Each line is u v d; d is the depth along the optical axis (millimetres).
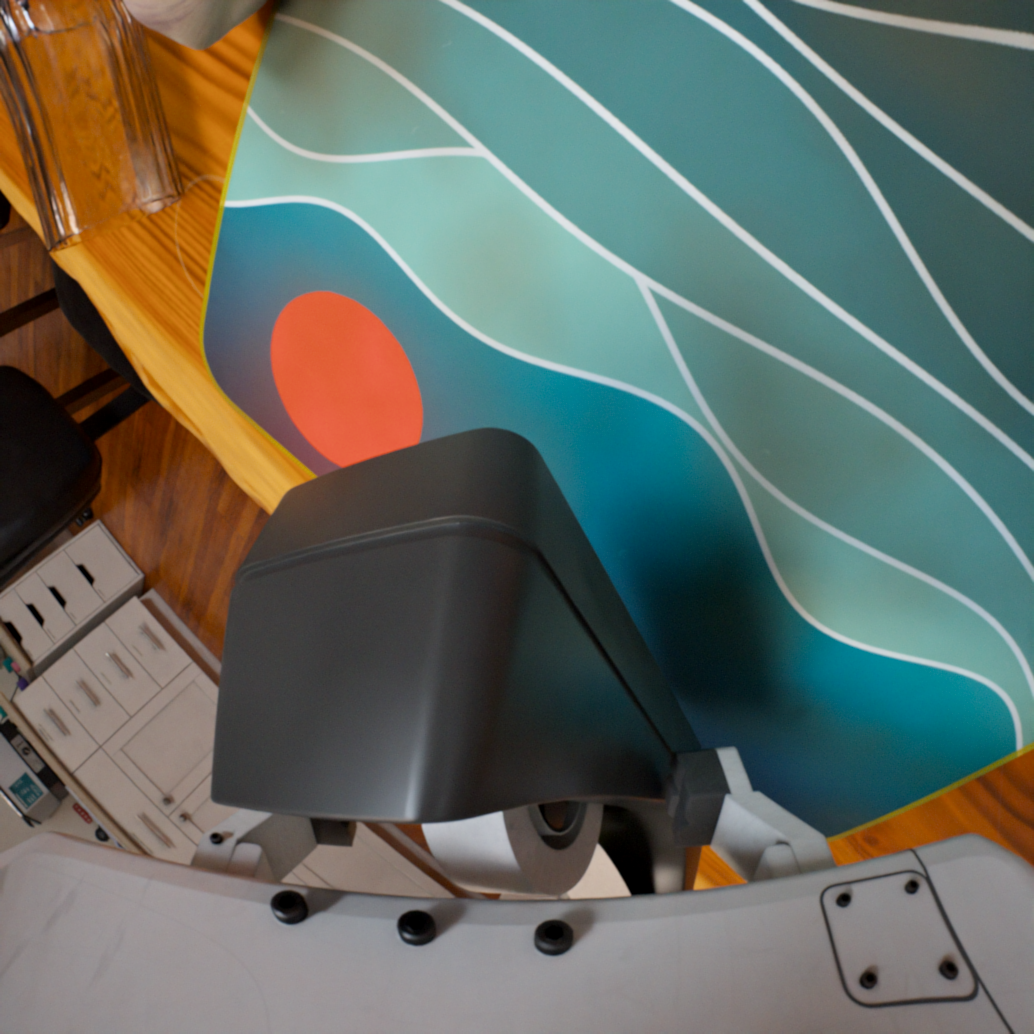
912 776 215
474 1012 74
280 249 234
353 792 81
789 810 259
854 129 126
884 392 157
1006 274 123
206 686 2514
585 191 169
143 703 2324
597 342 193
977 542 161
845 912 84
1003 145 108
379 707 86
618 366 194
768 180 144
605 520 227
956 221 124
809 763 239
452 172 185
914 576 177
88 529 2576
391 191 198
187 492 2011
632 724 130
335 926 87
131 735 2228
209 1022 67
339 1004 73
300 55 183
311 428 279
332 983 77
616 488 217
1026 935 74
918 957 73
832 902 87
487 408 226
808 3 113
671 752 157
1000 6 96
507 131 170
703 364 180
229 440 323
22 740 1983
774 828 114
